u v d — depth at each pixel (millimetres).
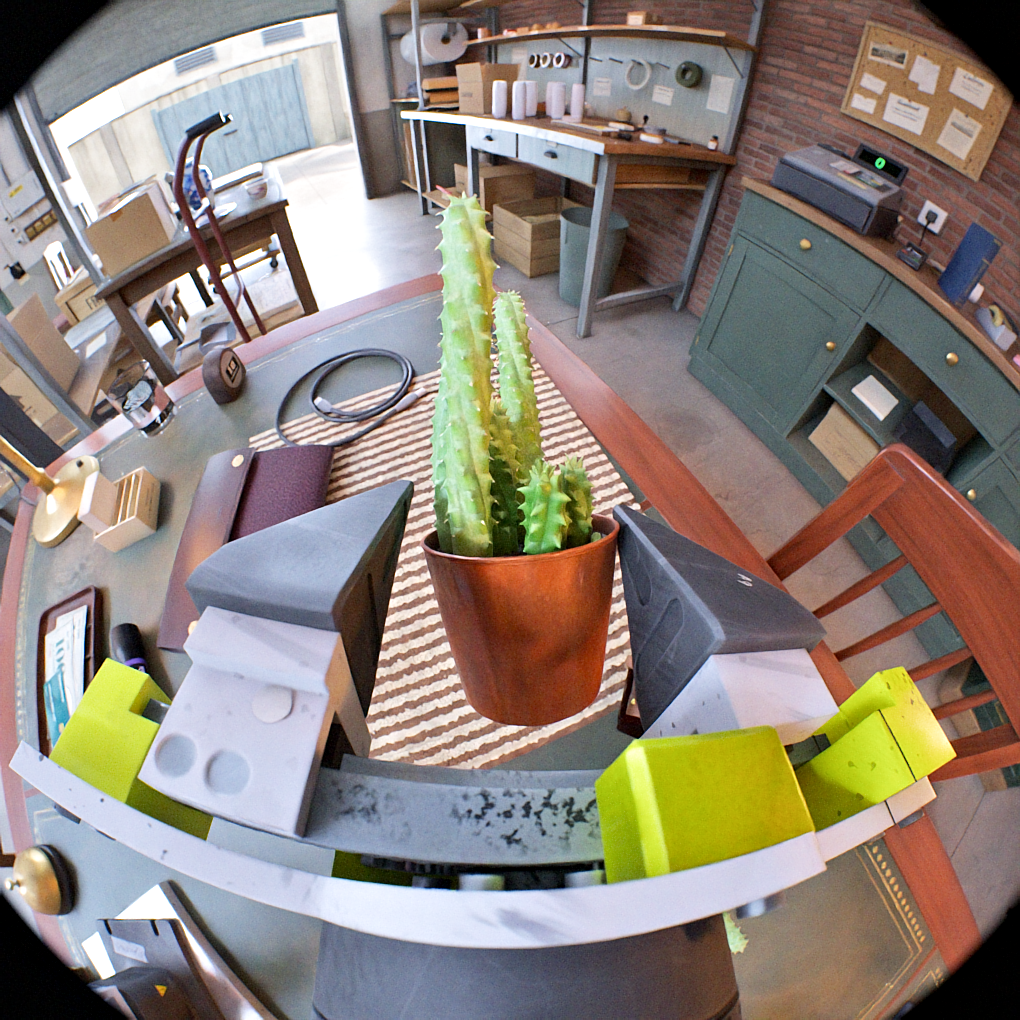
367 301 593
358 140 2574
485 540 92
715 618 58
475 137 1560
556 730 276
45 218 1338
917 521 249
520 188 2158
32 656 257
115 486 350
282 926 174
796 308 1029
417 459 410
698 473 1361
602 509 381
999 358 483
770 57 747
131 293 904
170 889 166
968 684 741
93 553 341
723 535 370
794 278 973
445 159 2534
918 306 653
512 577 83
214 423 452
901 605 1037
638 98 1337
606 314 1888
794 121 877
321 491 363
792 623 58
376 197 3158
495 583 84
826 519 333
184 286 2397
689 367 1645
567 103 1703
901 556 277
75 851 154
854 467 1161
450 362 80
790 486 1339
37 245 1435
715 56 892
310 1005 132
